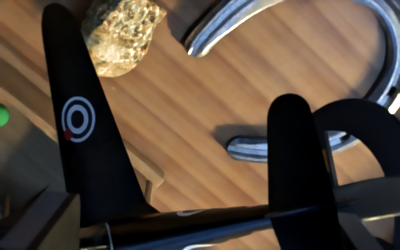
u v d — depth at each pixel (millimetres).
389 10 384
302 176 113
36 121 363
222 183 433
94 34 354
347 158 427
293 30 391
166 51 395
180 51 395
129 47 368
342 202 105
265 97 408
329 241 110
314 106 412
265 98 409
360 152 425
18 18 385
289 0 384
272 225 117
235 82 404
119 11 353
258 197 438
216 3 384
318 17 388
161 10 377
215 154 424
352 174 432
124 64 378
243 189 435
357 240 117
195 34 383
